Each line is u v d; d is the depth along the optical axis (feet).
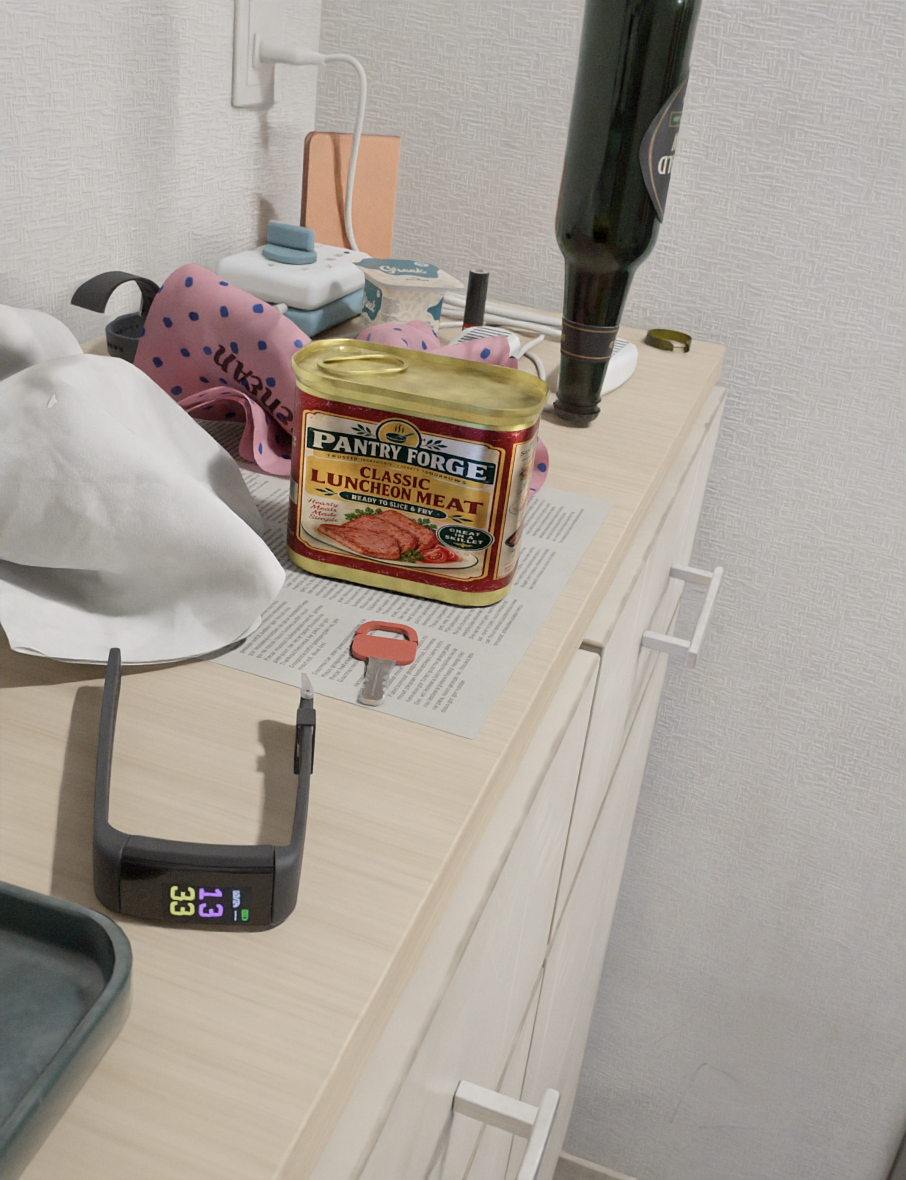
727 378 3.139
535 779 1.416
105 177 2.406
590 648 1.740
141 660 1.336
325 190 2.947
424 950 1.121
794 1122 3.975
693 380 2.706
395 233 3.285
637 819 3.736
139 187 2.528
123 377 1.493
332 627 1.492
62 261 2.337
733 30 2.836
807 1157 4.012
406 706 1.351
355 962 0.998
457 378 1.583
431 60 3.085
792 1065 3.892
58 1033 0.883
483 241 3.214
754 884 3.686
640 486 2.070
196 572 1.408
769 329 3.060
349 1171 0.930
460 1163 1.517
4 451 1.359
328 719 1.311
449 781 1.236
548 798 1.512
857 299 2.967
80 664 1.350
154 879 0.985
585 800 1.997
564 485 2.031
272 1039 0.918
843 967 3.693
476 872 1.256
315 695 1.350
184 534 1.378
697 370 2.786
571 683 1.625
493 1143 1.836
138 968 0.965
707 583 2.611
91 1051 0.841
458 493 1.512
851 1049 3.795
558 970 2.243
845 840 3.529
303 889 1.068
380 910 1.056
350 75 3.167
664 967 3.913
